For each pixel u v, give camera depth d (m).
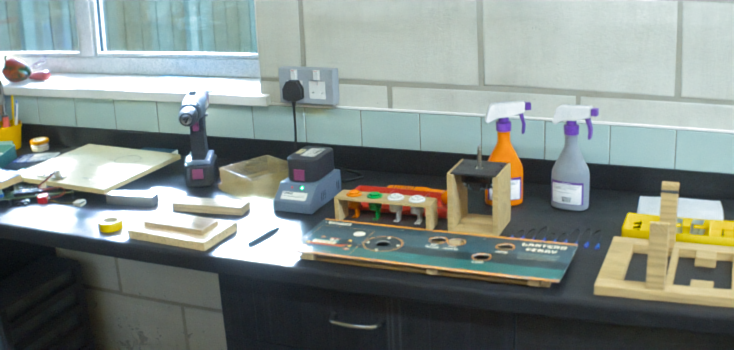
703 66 1.913
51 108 2.607
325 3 2.197
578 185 1.919
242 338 1.843
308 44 2.245
